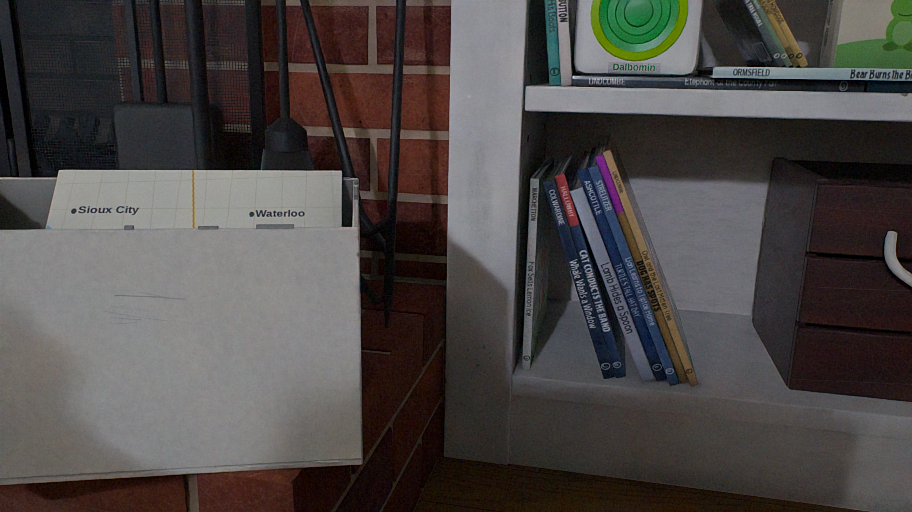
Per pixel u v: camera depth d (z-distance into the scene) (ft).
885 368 2.424
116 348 1.290
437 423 2.600
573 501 2.463
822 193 2.336
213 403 1.340
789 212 2.670
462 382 2.635
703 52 3.083
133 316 1.280
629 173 3.267
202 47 2.121
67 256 1.239
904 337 2.390
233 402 1.344
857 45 2.262
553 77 2.386
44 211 1.798
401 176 2.567
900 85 2.169
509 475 2.613
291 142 2.226
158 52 2.291
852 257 3.008
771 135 3.105
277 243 1.282
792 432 2.436
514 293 2.515
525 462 2.673
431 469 2.554
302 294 1.311
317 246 1.292
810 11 2.963
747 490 2.518
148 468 1.354
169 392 1.323
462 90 2.383
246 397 1.345
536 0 2.529
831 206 2.339
